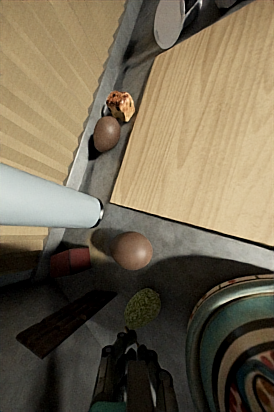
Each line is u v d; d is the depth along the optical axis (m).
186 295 0.148
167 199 0.172
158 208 0.177
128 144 0.236
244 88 0.145
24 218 0.134
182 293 0.151
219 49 0.171
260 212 0.118
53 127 0.224
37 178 0.147
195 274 0.147
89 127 0.275
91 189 0.294
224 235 0.139
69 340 0.193
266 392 0.065
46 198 0.145
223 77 0.161
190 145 0.168
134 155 0.222
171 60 0.215
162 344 0.153
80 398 0.141
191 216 0.151
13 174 0.123
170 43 0.232
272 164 0.120
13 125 0.182
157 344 0.156
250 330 0.083
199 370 0.109
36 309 0.222
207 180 0.149
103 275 0.225
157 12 0.205
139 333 0.170
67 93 0.228
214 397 0.088
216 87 0.163
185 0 0.200
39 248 0.268
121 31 0.272
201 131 0.163
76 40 0.223
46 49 0.192
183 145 0.174
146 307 0.139
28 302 0.230
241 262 0.127
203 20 0.208
